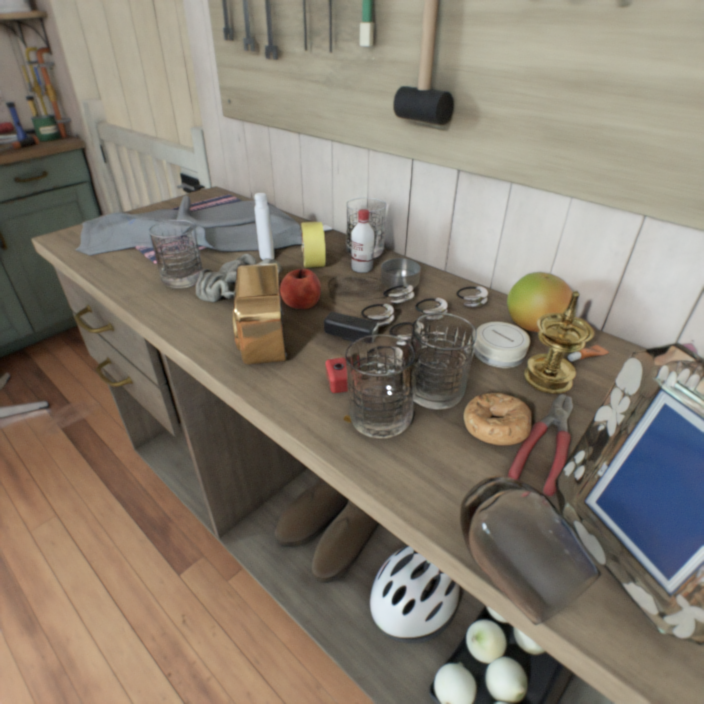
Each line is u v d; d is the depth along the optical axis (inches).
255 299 25.93
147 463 59.34
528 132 29.01
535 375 26.20
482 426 22.58
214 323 31.76
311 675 44.52
